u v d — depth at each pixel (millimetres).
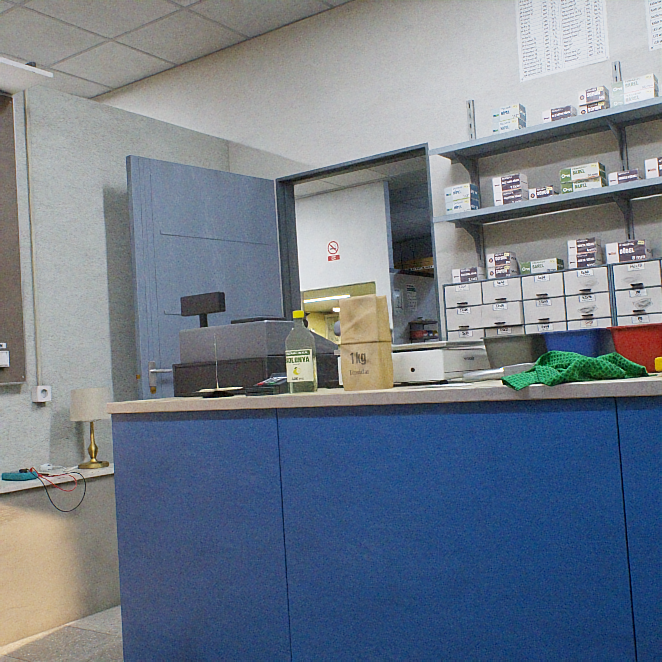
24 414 3598
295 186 8665
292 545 1911
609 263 3426
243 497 1998
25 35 4550
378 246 8669
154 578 2177
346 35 4400
